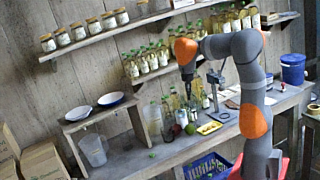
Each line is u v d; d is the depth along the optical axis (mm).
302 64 2083
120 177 1733
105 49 1851
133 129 2072
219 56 1396
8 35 1562
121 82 2007
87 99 1963
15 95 1746
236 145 2773
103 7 1713
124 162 1853
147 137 1862
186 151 1842
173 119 2152
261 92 1363
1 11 1481
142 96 2126
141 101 2142
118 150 1994
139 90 2093
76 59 1804
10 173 1513
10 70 1663
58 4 1596
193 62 1576
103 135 2143
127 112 2137
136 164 1800
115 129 2161
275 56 2466
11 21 1532
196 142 1828
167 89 2183
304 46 3629
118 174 1764
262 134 1472
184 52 1519
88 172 1870
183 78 1657
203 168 2725
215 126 1907
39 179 1556
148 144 1891
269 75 2232
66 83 1851
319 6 3412
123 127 2181
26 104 1803
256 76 1312
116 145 2057
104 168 1858
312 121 2076
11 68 1660
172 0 1685
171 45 1939
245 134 1475
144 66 1817
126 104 1703
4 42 1571
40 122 1898
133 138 2075
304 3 3291
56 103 1885
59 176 1597
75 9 1651
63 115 1944
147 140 1873
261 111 1396
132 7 1786
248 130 1444
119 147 2023
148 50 1976
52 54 1485
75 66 1823
